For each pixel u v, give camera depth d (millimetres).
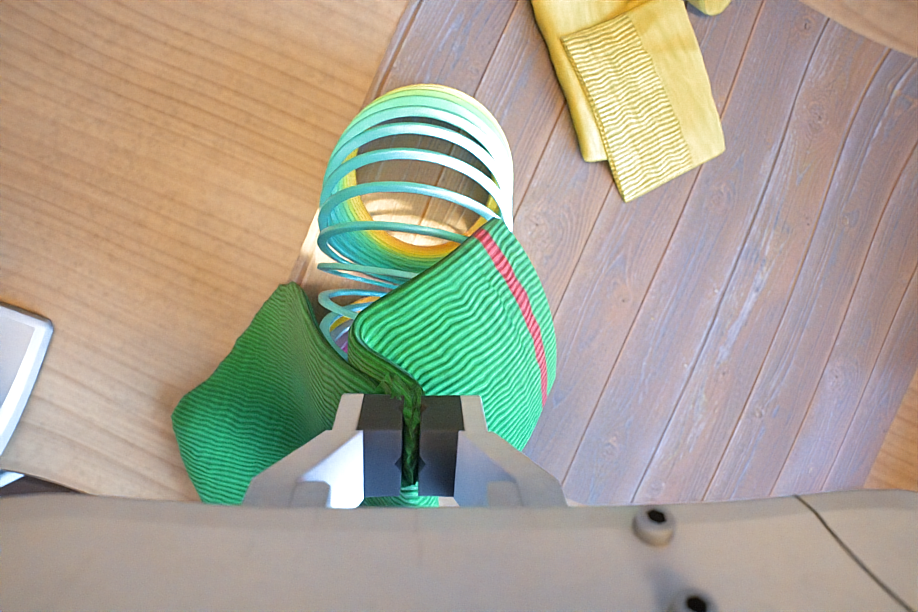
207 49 229
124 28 223
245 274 241
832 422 294
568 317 264
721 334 277
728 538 70
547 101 253
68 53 221
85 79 222
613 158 253
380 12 239
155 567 58
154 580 57
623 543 69
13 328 217
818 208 279
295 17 234
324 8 235
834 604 60
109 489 241
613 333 269
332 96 239
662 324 272
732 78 265
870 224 286
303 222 243
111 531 62
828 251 283
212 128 233
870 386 296
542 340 172
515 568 64
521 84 250
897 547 70
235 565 61
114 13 222
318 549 64
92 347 234
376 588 60
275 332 226
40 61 220
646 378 274
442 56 244
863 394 296
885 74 278
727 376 280
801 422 290
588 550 67
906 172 286
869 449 301
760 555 67
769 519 74
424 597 59
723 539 70
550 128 254
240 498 234
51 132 223
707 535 71
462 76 246
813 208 279
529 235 258
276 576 60
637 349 271
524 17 248
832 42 272
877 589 63
